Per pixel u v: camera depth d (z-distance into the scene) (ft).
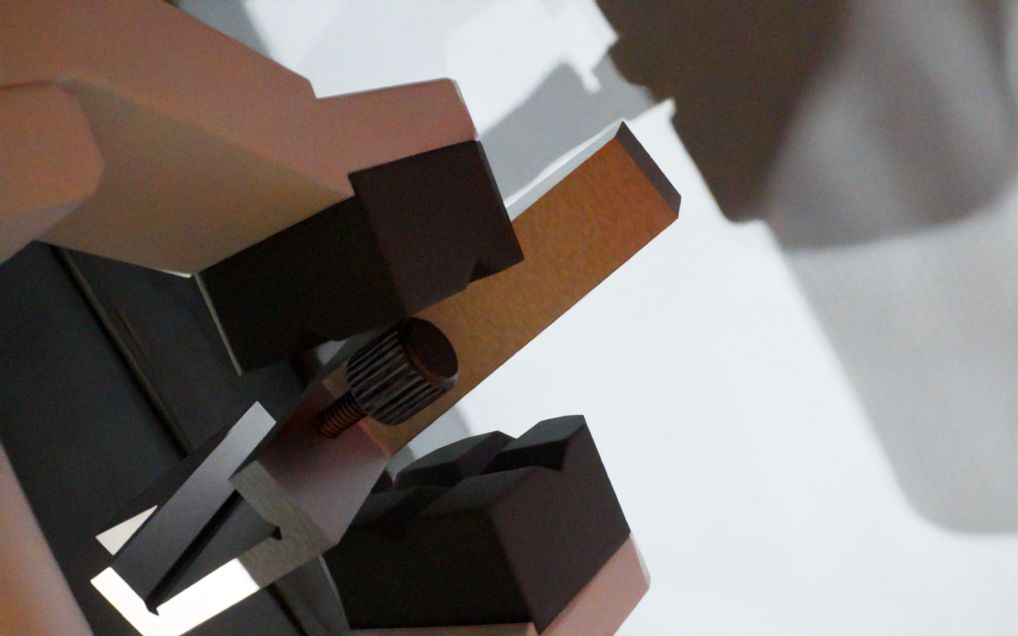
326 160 0.178
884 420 0.375
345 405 0.216
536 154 0.388
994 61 0.273
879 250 0.334
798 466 0.413
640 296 0.404
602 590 0.216
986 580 0.393
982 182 0.298
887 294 0.342
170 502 0.254
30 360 0.383
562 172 0.239
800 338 0.374
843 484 0.405
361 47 0.401
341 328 0.198
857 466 0.396
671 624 0.528
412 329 0.204
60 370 0.394
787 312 0.370
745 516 0.448
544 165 0.390
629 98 0.351
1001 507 0.367
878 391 0.368
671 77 0.337
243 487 0.202
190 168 0.166
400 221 0.192
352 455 0.224
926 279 0.330
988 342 0.330
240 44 0.165
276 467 0.201
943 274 0.325
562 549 0.208
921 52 0.284
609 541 0.224
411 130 0.201
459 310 0.231
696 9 0.317
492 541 0.194
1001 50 0.270
